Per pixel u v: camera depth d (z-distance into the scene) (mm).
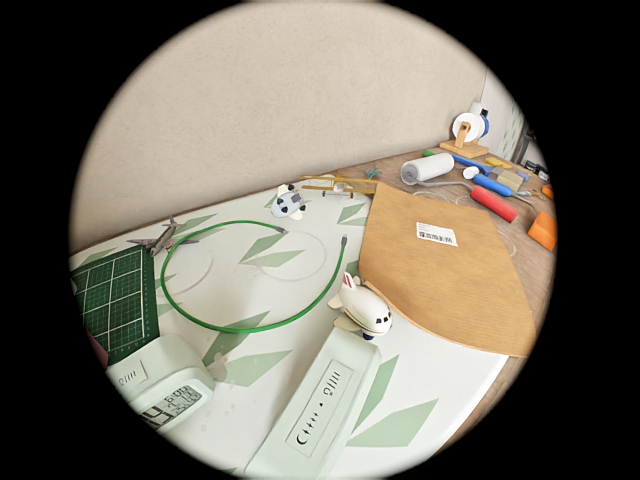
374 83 536
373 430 180
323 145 565
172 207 438
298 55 401
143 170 368
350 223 424
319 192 517
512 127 1317
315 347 242
